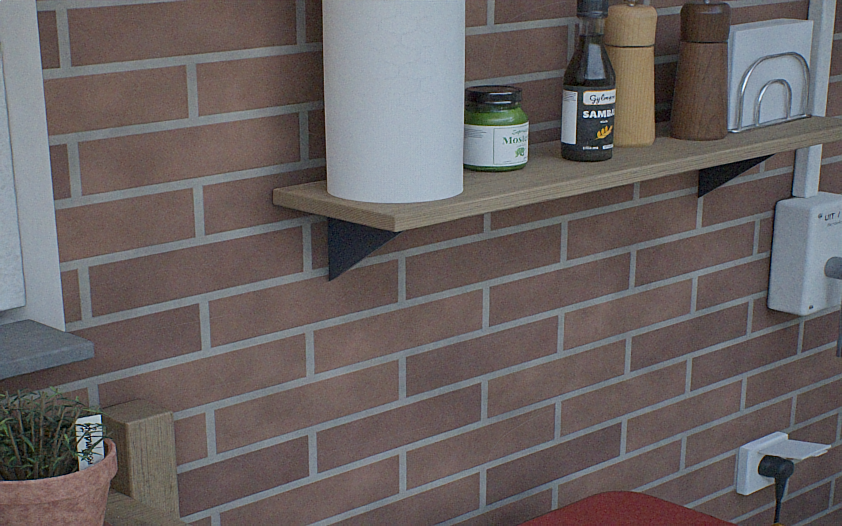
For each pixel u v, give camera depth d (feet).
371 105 4.184
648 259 5.744
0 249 4.132
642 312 5.809
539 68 5.077
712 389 6.260
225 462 4.639
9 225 4.130
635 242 5.665
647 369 5.928
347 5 4.115
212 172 4.316
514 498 5.604
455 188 4.356
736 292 6.185
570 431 5.715
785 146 5.245
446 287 5.067
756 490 6.606
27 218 4.119
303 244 4.609
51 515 3.647
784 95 5.530
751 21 5.765
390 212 4.164
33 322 4.207
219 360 4.517
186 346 4.422
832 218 6.157
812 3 5.956
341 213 4.276
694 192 5.820
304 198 4.369
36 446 3.741
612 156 4.926
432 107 4.205
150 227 4.228
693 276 5.962
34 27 3.852
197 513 4.621
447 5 4.136
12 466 3.621
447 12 4.143
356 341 4.863
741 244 6.117
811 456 6.930
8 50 3.964
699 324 6.075
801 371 6.676
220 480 4.646
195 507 4.609
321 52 4.456
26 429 3.792
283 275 4.590
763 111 5.456
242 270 4.482
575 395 5.676
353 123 4.225
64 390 4.187
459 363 5.210
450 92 4.230
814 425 6.873
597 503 5.304
